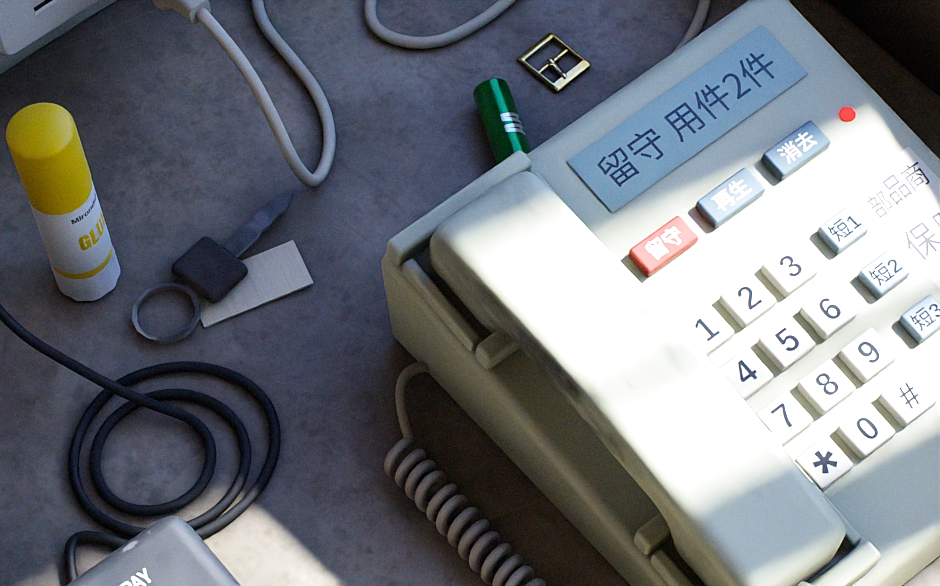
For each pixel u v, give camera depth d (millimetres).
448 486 958
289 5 1102
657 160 979
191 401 1002
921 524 926
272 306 1023
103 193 1057
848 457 935
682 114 987
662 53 1076
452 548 962
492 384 941
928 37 1083
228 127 1071
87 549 971
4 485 988
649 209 971
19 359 1017
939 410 944
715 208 968
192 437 994
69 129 954
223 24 1099
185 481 984
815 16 1081
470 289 929
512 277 919
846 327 956
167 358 1013
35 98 1085
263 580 960
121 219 1050
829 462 929
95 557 969
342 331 1015
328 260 1033
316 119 1070
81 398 1006
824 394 940
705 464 893
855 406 943
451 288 945
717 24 1008
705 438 896
